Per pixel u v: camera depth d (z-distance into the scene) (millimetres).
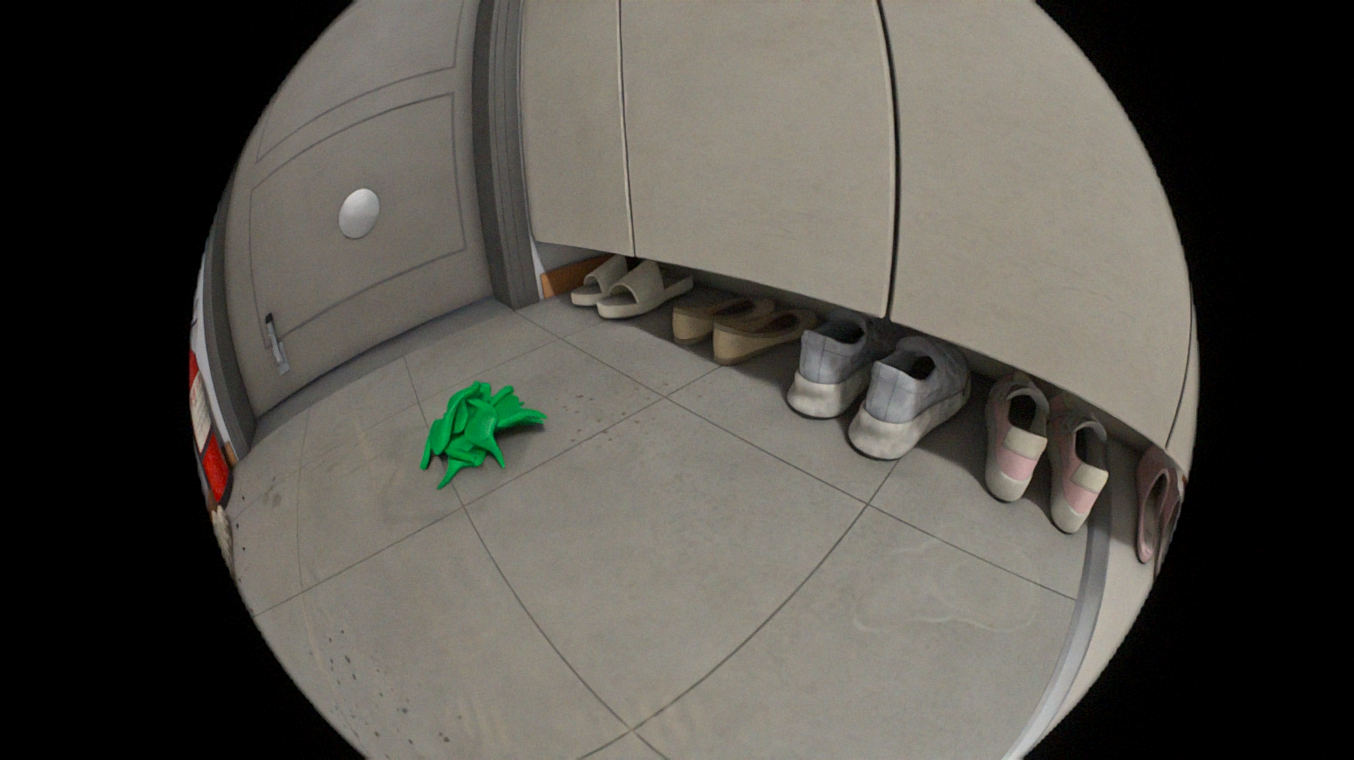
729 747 172
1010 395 354
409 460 440
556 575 311
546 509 381
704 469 428
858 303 383
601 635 261
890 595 269
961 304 300
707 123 416
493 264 918
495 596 283
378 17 304
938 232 290
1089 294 189
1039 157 180
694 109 418
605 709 201
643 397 556
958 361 482
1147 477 199
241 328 395
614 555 333
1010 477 311
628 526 363
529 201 827
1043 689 108
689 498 393
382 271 742
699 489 403
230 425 318
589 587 302
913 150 271
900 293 344
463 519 361
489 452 460
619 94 491
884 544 318
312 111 347
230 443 318
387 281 761
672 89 424
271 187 349
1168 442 106
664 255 568
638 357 659
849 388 493
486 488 404
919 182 282
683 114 433
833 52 269
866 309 379
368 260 700
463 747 137
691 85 402
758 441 463
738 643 253
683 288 906
